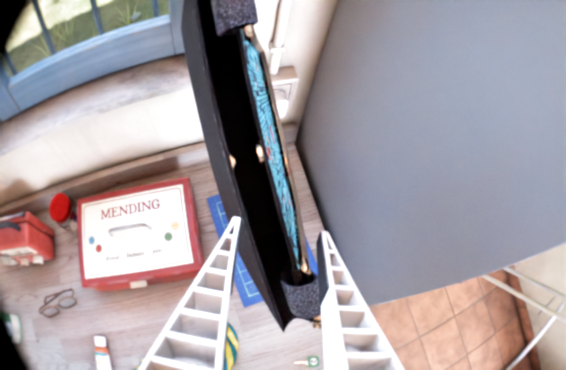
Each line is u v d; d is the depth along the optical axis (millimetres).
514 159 230
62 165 492
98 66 394
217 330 123
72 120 391
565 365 1181
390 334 1412
